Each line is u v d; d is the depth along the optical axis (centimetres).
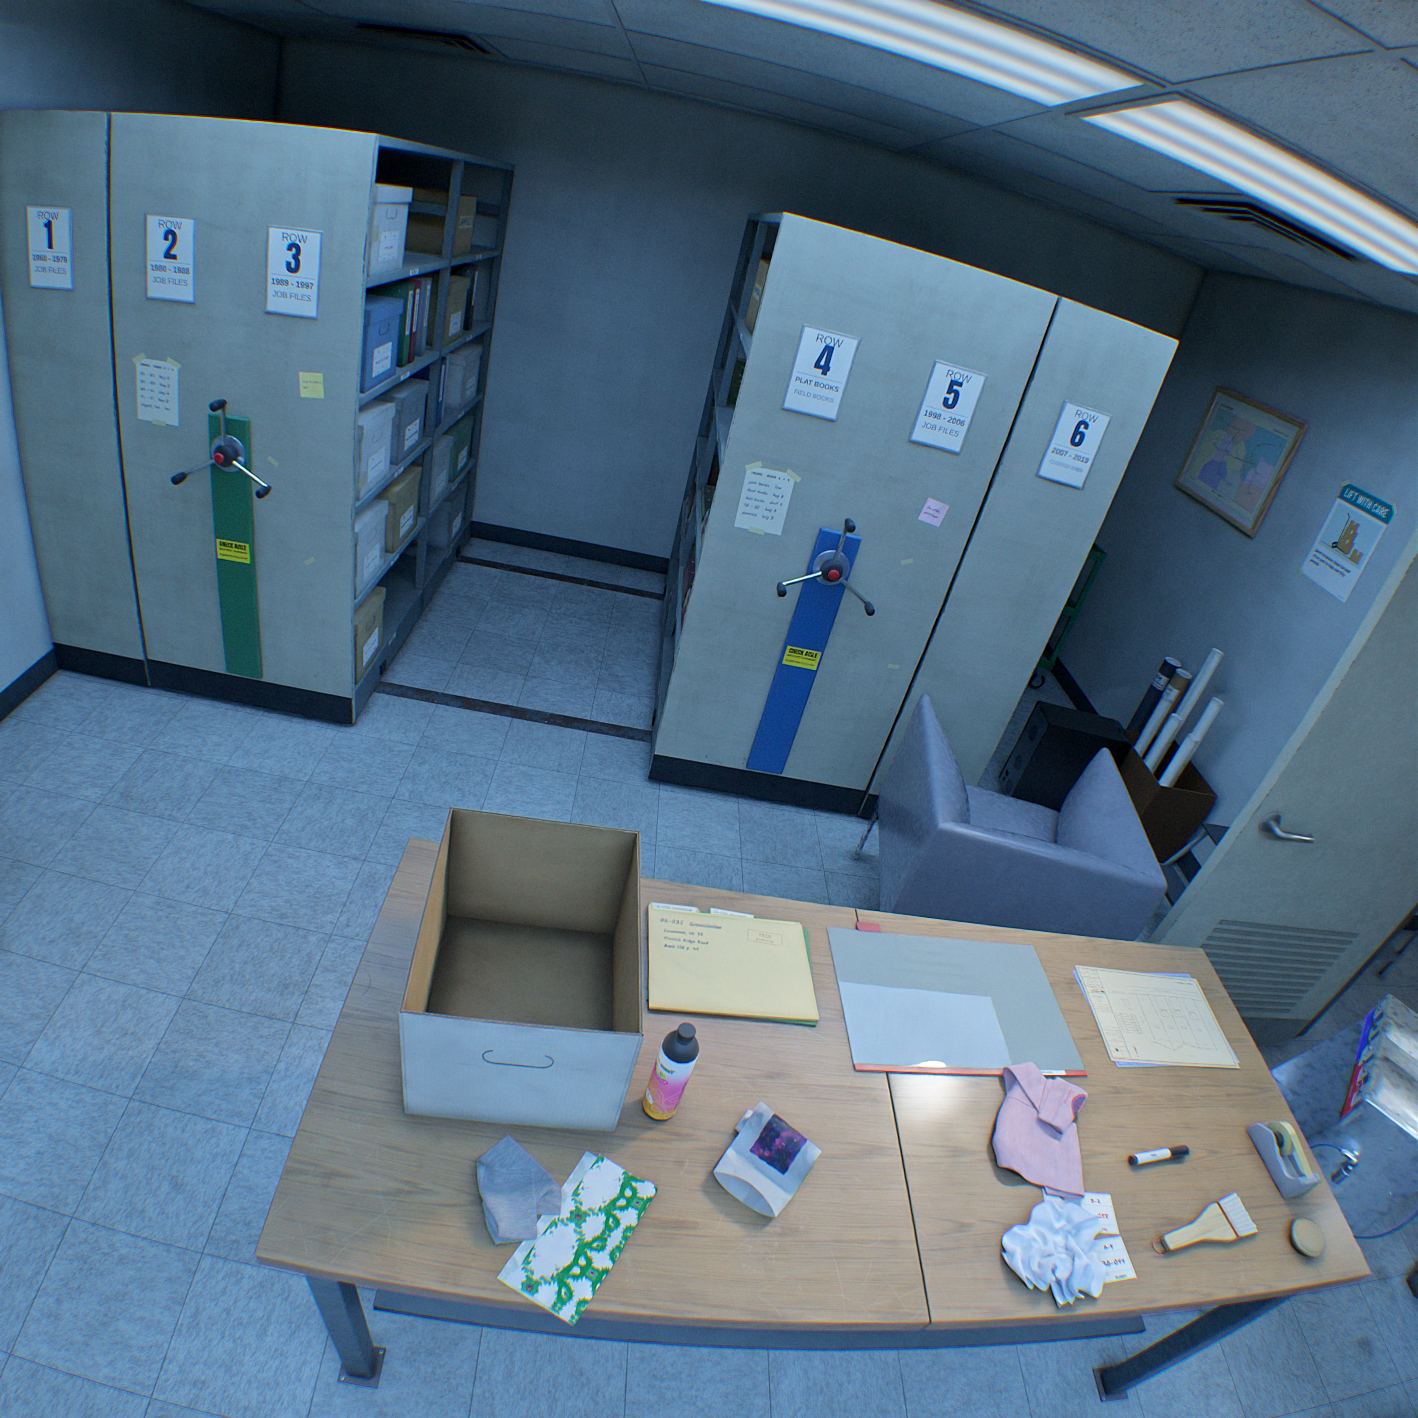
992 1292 101.3
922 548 256.2
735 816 302.1
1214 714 308.2
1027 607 267.7
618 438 424.5
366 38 297.9
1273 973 230.3
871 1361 153.2
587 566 453.7
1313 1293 176.1
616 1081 104.5
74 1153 147.0
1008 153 262.6
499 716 320.1
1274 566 308.0
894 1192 112.7
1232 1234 112.0
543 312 388.0
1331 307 283.1
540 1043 98.4
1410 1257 186.8
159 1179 149.3
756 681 282.9
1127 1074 139.6
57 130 178.0
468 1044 97.7
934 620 270.4
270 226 198.9
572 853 131.8
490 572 421.8
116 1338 120.7
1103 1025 148.8
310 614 266.4
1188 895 210.6
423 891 141.6
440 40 283.9
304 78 320.5
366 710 303.4
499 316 388.3
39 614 259.2
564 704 337.2
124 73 220.5
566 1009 128.0
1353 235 176.9
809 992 141.2
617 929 138.4
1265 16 85.2
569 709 335.0
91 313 207.9
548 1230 97.8
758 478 243.6
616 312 388.9
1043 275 376.8
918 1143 120.6
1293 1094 186.9
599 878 135.5
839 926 158.1
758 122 340.4
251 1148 161.9
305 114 329.7
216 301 209.4
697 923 149.3
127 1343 120.8
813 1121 120.7
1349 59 85.0
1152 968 165.7
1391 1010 160.1
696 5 173.2
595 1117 109.7
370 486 263.4
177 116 180.5
